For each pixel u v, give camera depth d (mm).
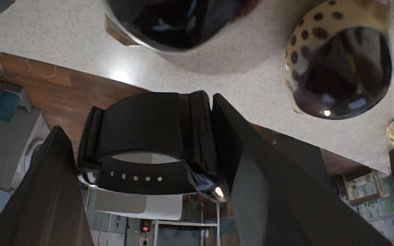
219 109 66
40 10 62
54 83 1232
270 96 117
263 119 141
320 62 57
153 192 102
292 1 62
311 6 62
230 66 97
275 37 79
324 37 53
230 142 62
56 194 53
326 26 52
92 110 64
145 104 58
